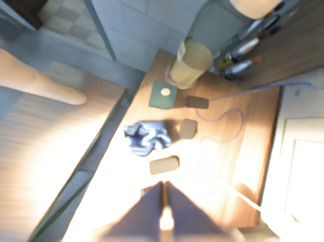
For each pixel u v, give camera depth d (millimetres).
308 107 173
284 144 182
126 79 1066
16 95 801
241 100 333
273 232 150
